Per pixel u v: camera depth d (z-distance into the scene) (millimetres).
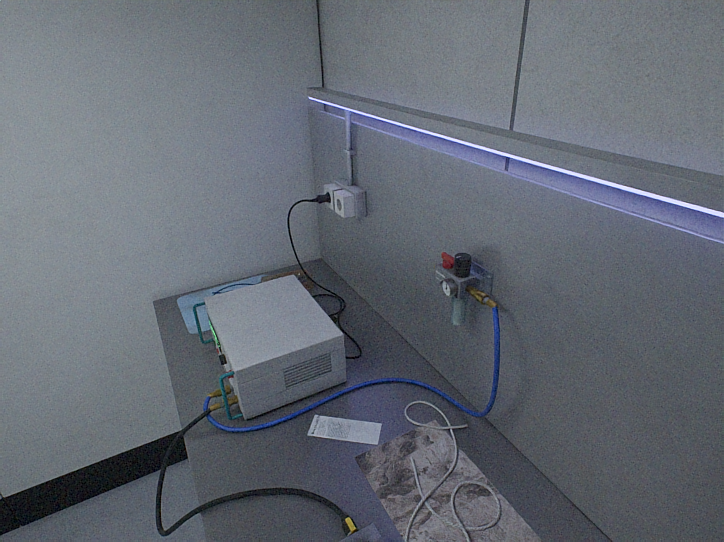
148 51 1479
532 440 1053
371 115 1274
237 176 1770
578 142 860
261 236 1918
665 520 795
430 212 1191
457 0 1048
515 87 961
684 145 704
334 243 1866
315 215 1998
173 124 1595
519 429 1086
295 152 1841
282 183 1867
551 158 766
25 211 1498
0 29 1303
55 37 1362
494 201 968
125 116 1520
